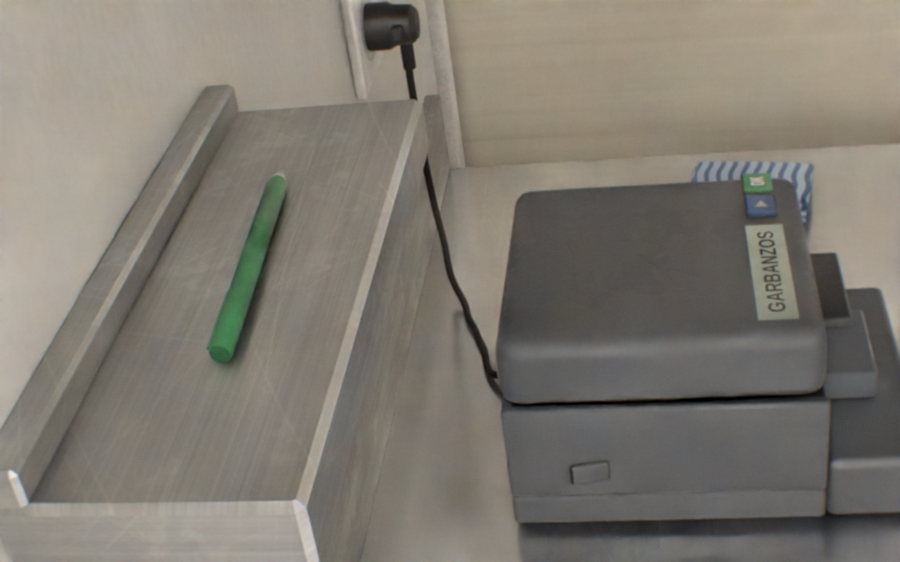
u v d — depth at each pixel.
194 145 0.627
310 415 0.467
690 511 0.871
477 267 1.181
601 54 1.420
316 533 0.443
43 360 0.491
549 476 0.868
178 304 0.540
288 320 0.520
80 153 0.536
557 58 1.430
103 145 0.559
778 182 0.939
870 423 0.862
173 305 0.540
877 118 1.411
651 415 0.832
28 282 0.487
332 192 0.602
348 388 0.496
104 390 0.496
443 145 1.307
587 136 1.476
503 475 0.948
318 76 0.918
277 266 0.555
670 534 0.877
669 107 1.442
